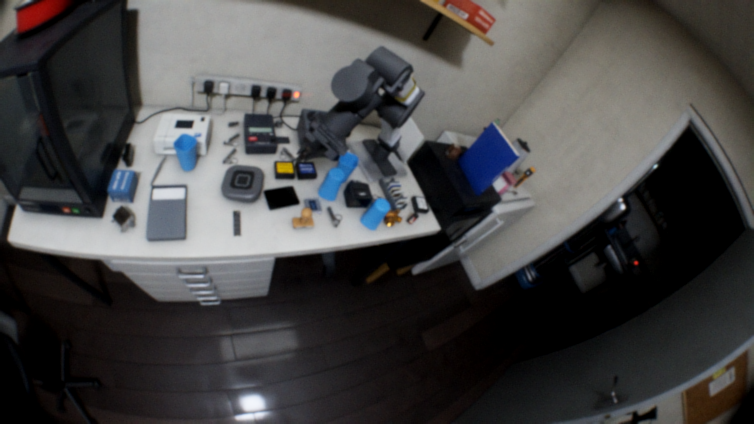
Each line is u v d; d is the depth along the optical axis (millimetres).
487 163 925
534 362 1223
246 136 720
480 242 1604
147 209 439
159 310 732
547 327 1862
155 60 516
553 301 2175
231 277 749
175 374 580
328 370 991
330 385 935
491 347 1485
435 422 950
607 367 609
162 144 525
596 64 1055
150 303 720
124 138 466
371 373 1069
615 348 693
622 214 1348
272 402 744
